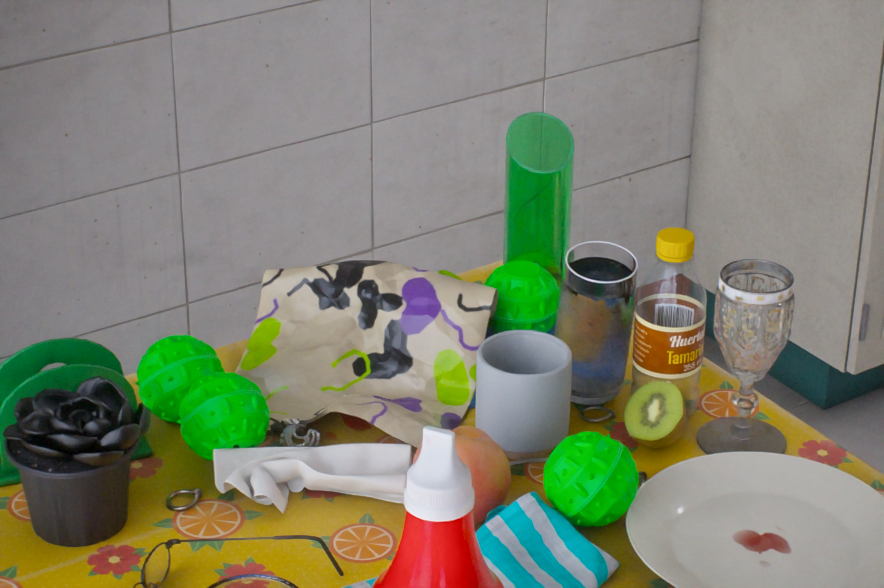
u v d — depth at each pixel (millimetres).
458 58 2914
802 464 1649
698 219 3294
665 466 1680
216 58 2679
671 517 1601
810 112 2996
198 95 2687
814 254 3073
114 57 2591
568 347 1673
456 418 1734
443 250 3049
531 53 2990
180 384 1689
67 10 2525
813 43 2951
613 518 1582
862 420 3159
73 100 2583
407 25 2837
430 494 1278
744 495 1633
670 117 3209
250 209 2813
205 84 2686
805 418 3162
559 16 2990
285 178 2825
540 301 1817
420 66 2880
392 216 2966
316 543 1579
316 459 1643
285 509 1620
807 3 2940
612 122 3141
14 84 2525
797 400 3210
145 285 2764
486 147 3014
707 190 3254
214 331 2864
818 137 2996
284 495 1635
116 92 2614
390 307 1794
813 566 1548
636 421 1696
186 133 2701
